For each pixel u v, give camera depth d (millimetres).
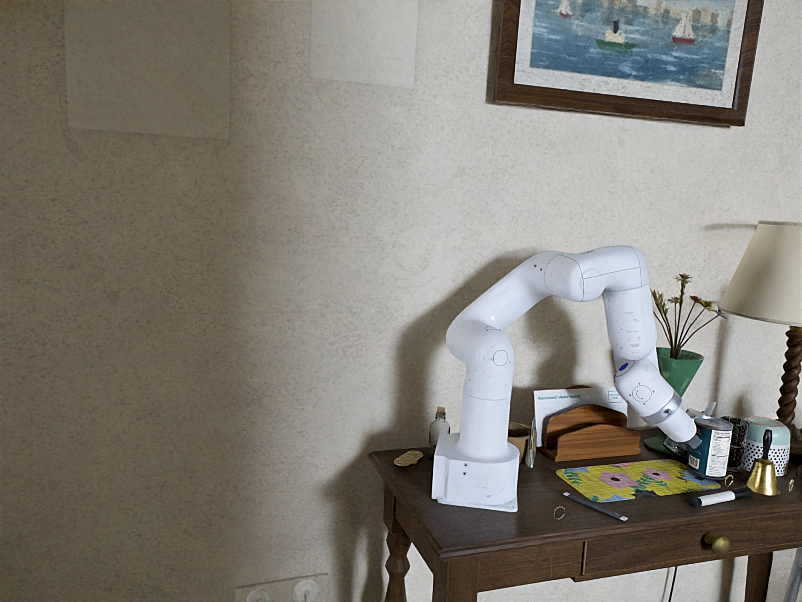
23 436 1079
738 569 1684
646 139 1388
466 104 1242
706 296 1510
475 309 1162
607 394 1358
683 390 1321
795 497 1162
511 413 1386
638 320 1109
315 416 1241
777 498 1153
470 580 974
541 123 1301
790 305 1249
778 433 1241
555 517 1022
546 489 1130
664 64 1337
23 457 1084
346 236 1205
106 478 1133
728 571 1673
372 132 1190
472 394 1055
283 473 1238
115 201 1068
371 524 1317
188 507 1188
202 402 1166
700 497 1100
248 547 1238
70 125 1030
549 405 1310
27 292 1047
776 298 1267
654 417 1151
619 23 1287
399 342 1274
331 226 1192
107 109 1043
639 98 1325
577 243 1373
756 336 1580
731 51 1385
